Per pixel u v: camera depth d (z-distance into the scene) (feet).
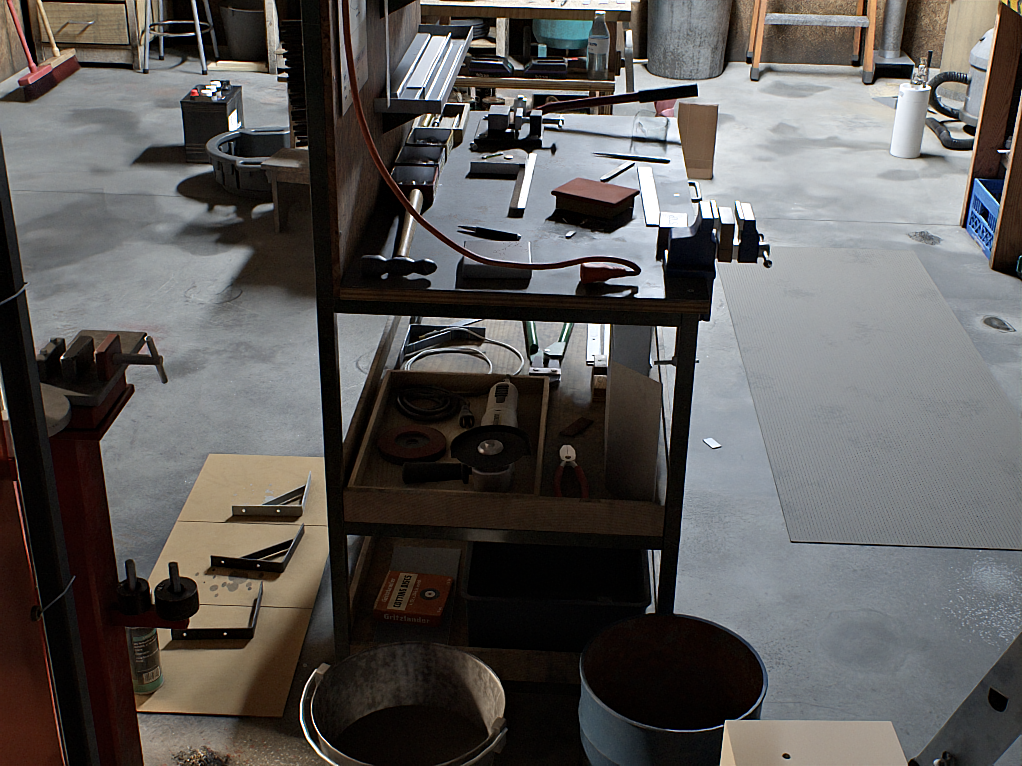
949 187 16.852
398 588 7.723
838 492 10.070
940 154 18.150
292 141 15.008
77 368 4.739
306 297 13.279
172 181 16.483
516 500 6.704
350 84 5.787
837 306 13.298
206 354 12.056
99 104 19.646
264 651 8.229
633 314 6.214
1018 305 13.435
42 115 19.056
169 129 18.537
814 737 4.980
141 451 10.452
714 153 17.005
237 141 16.707
